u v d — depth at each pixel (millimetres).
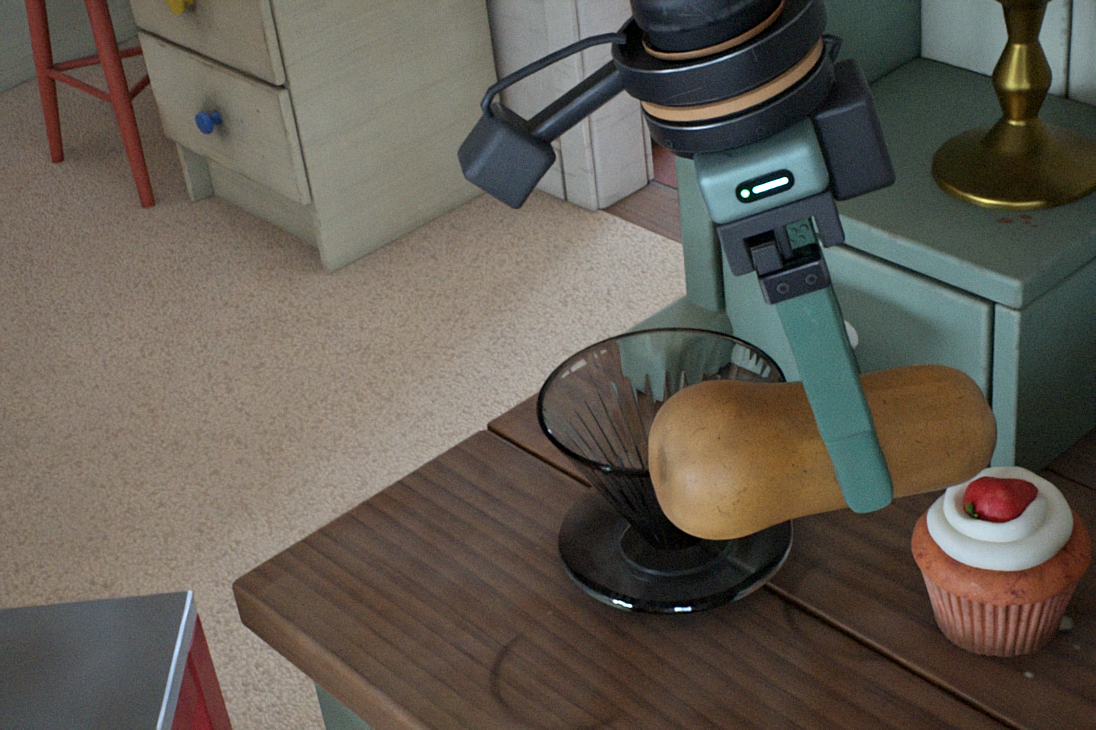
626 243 2887
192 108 2979
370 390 2615
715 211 564
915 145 921
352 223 2910
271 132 2802
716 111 556
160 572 2316
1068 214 845
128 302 2920
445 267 2892
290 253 2994
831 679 776
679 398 642
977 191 861
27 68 3750
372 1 2779
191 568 2315
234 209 3154
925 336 859
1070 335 849
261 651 2163
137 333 2833
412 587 862
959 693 761
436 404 2564
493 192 582
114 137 3471
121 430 2606
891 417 644
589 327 2688
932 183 886
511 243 2932
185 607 959
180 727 927
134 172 3167
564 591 846
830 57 578
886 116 953
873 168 583
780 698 770
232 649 2173
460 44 2932
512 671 805
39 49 3257
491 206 3048
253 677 2126
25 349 2833
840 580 829
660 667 795
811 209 564
